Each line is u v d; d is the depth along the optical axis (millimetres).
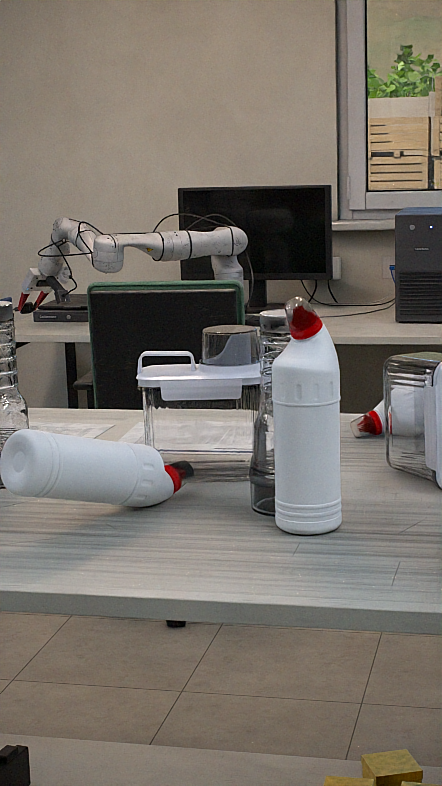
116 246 3910
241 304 3516
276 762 2267
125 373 3584
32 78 4936
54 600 1392
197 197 4581
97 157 4942
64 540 1566
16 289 5120
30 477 1527
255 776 2220
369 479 1792
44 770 2264
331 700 3201
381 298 4812
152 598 1367
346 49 4709
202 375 1764
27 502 1732
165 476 1672
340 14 4689
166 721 3116
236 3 4714
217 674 3374
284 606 1336
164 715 3148
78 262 5042
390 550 1492
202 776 2226
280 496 1559
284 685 3295
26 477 1532
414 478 1790
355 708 3153
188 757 2295
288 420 1528
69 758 2305
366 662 3420
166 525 1612
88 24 4848
